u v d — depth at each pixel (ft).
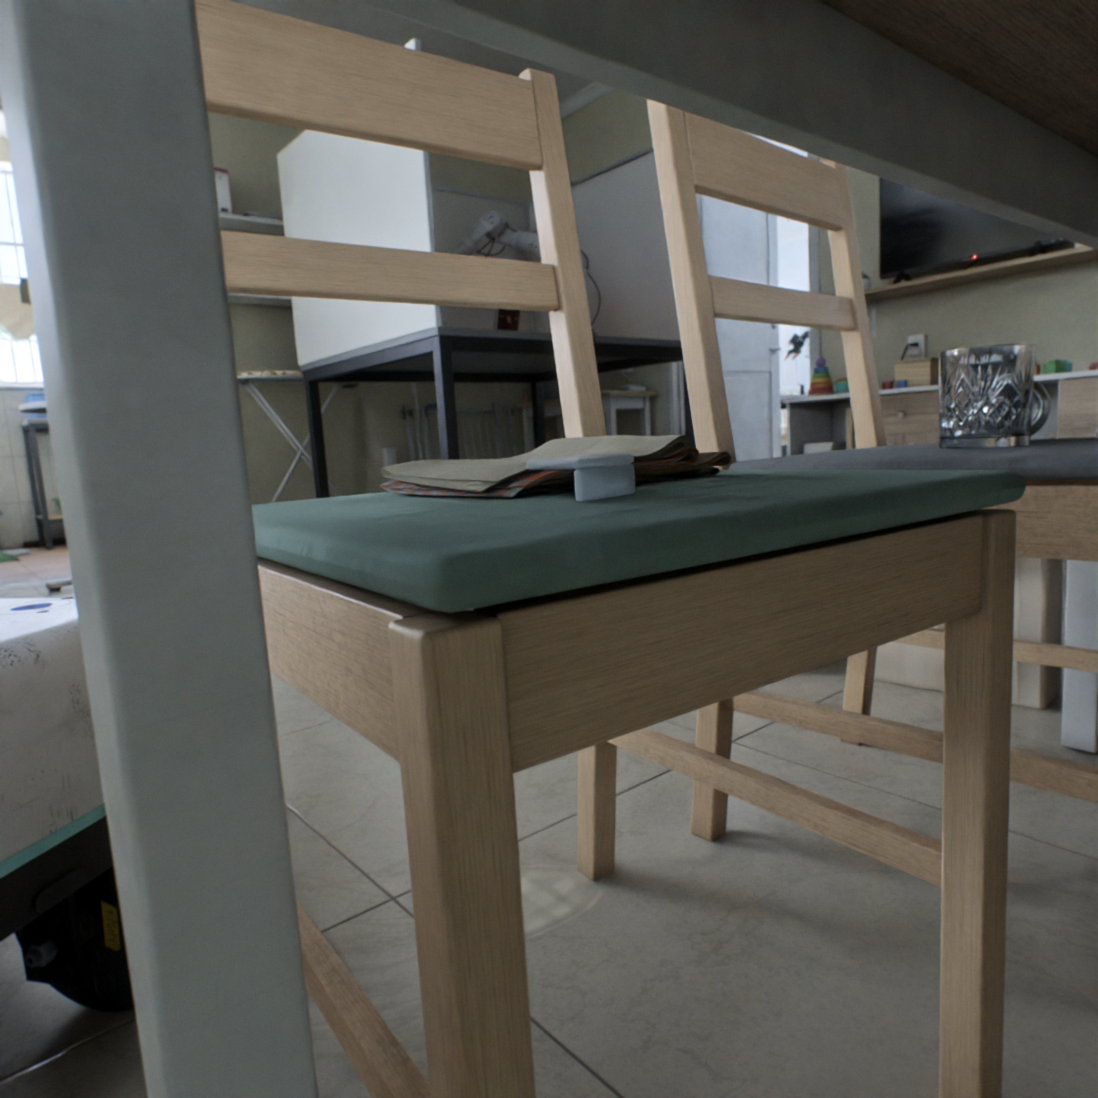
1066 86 1.795
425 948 0.918
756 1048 2.024
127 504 0.682
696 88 1.184
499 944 0.903
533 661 0.924
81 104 0.639
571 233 2.571
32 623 1.875
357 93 2.166
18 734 1.679
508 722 0.888
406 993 2.307
